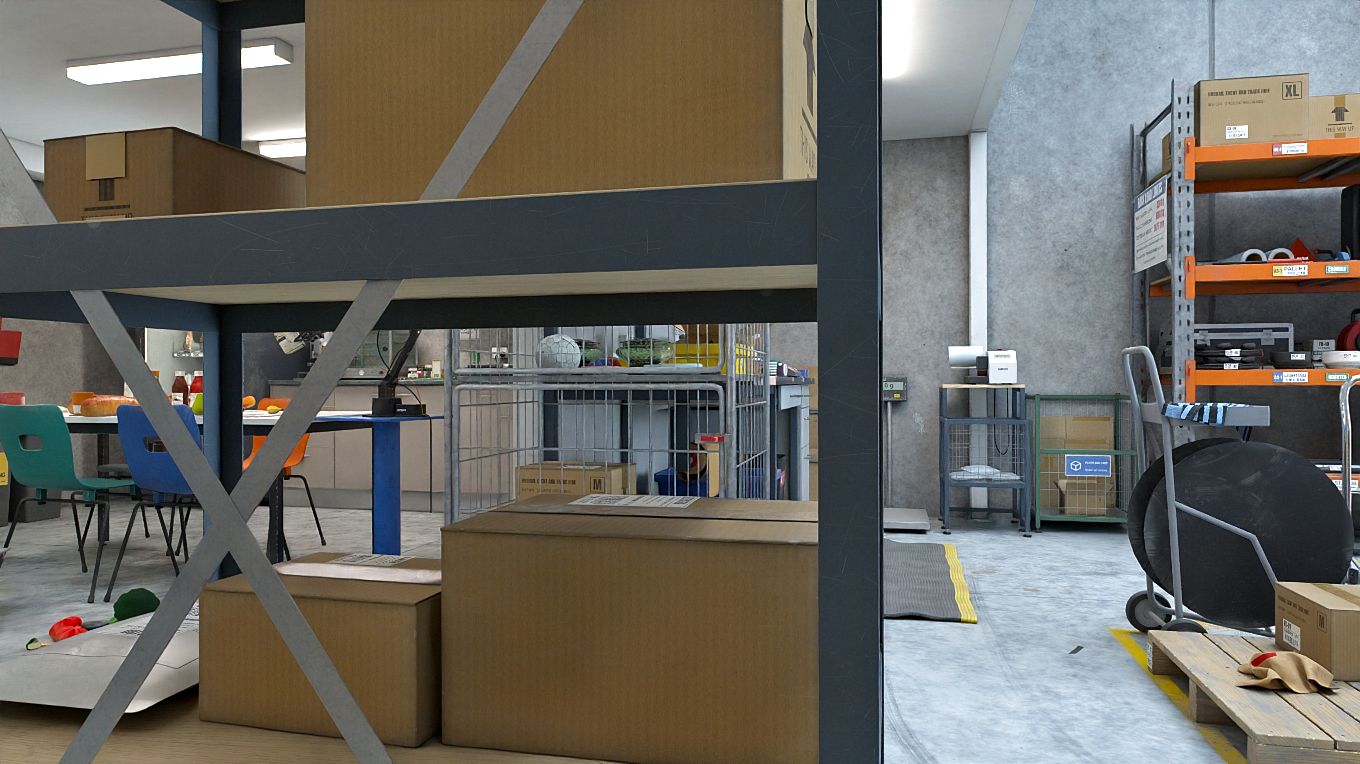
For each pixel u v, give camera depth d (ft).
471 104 2.205
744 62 2.013
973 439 17.794
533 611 2.265
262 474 1.987
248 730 2.427
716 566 2.155
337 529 16.968
